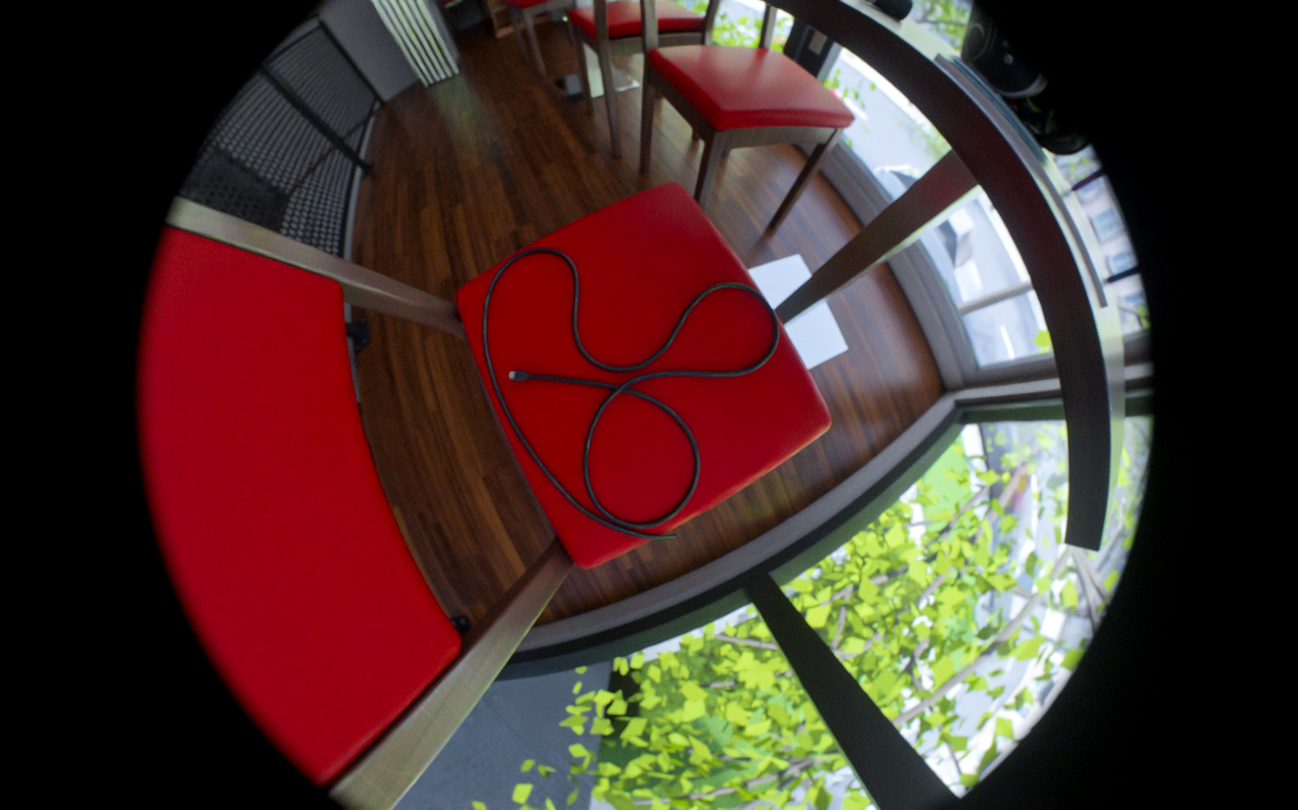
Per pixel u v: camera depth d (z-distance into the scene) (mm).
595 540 266
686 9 410
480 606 694
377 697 54
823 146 458
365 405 766
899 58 52
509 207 839
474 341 290
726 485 270
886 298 795
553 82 929
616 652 553
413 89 1030
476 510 730
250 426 60
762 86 339
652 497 269
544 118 900
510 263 295
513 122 903
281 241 91
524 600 193
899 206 274
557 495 271
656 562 713
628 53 487
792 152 869
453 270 815
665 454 272
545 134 885
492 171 865
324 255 135
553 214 831
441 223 841
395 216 857
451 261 819
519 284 294
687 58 354
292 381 93
